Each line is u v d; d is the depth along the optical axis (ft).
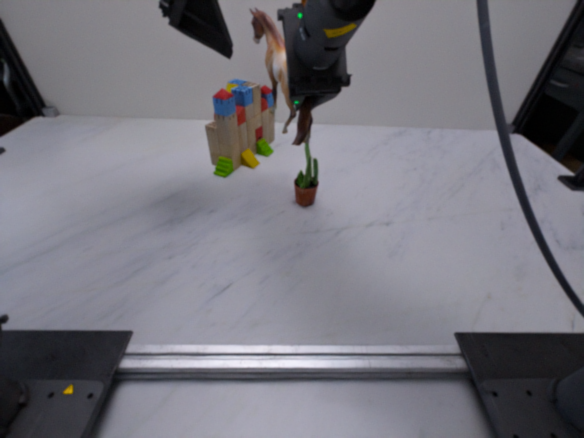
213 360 1.159
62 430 0.923
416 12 2.579
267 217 1.988
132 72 2.854
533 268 1.745
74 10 2.524
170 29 2.628
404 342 1.357
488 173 2.577
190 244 1.765
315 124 3.219
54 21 2.573
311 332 1.373
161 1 1.192
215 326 1.374
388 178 2.438
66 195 2.070
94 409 0.975
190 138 2.826
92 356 1.130
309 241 1.831
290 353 1.196
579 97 4.475
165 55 2.763
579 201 2.308
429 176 2.492
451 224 2.021
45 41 2.670
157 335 1.328
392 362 1.185
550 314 1.507
